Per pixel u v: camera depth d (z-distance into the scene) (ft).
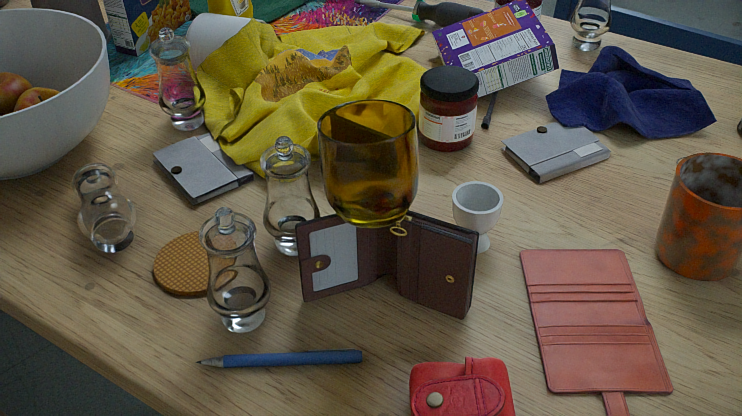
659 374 1.947
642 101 2.917
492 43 2.991
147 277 2.259
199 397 1.926
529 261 2.269
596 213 2.461
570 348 2.009
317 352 1.992
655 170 2.634
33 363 5.046
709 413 1.872
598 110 2.822
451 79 2.626
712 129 2.823
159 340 2.072
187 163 2.629
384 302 2.170
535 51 2.859
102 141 2.809
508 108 2.951
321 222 1.989
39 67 2.939
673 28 4.164
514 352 2.025
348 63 3.031
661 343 2.043
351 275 2.176
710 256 2.141
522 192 2.549
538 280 2.202
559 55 3.270
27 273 2.278
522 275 2.247
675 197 2.136
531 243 2.354
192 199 2.536
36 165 2.510
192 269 2.255
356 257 2.134
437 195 2.542
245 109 2.770
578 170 2.639
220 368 1.996
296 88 2.991
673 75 3.129
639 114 2.869
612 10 4.330
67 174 2.656
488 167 2.659
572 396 1.915
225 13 3.151
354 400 1.913
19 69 2.934
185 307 2.164
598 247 2.337
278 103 2.831
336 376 1.971
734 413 1.871
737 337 2.056
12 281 2.253
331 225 2.010
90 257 2.329
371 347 2.044
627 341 2.027
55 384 4.912
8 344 5.174
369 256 2.154
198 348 2.049
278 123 2.647
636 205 2.490
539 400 1.907
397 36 3.331
